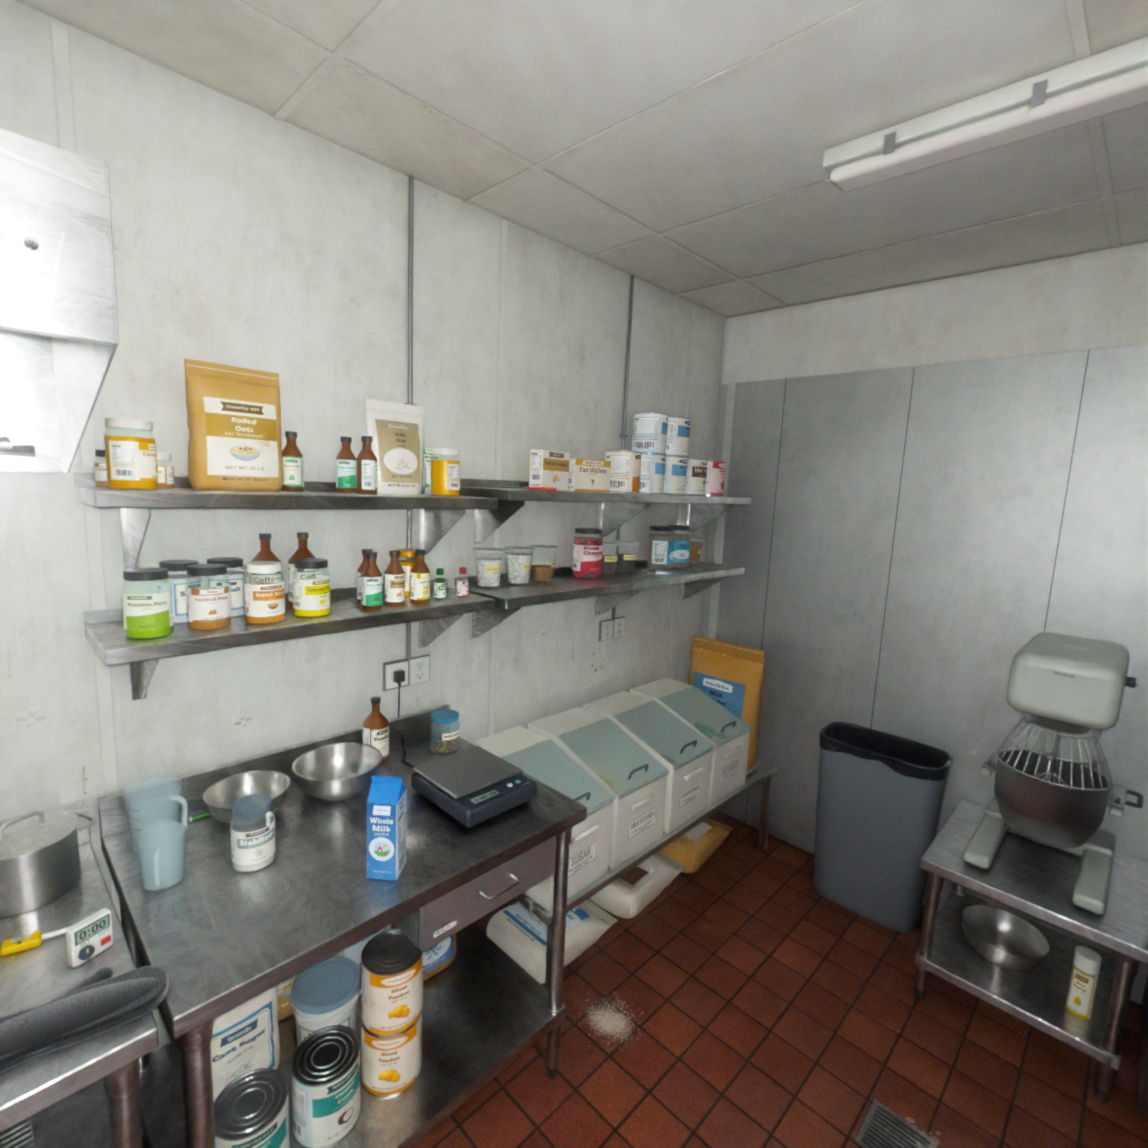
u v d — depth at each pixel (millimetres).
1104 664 1847
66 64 1291
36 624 1378
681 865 2820
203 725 1656
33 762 1406
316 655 1858
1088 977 1935
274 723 1794
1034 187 1770
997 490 2430
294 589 1603
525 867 1637
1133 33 1182
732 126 1542
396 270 1881
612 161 1734
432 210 1941
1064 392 2263
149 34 1305
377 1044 1522
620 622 2900
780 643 3127
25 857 1221
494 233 2120
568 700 2724
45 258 772
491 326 2162
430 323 1988
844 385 2815
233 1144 1274
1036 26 1176
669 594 3190
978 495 2476
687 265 2506
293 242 1659
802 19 1184
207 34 1297
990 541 2459
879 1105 1820
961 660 2560
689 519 3216
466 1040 1712
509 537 2351
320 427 1777
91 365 980
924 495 2614
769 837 3215
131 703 1529
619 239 2274
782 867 2962
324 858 1453
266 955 1154
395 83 1432
